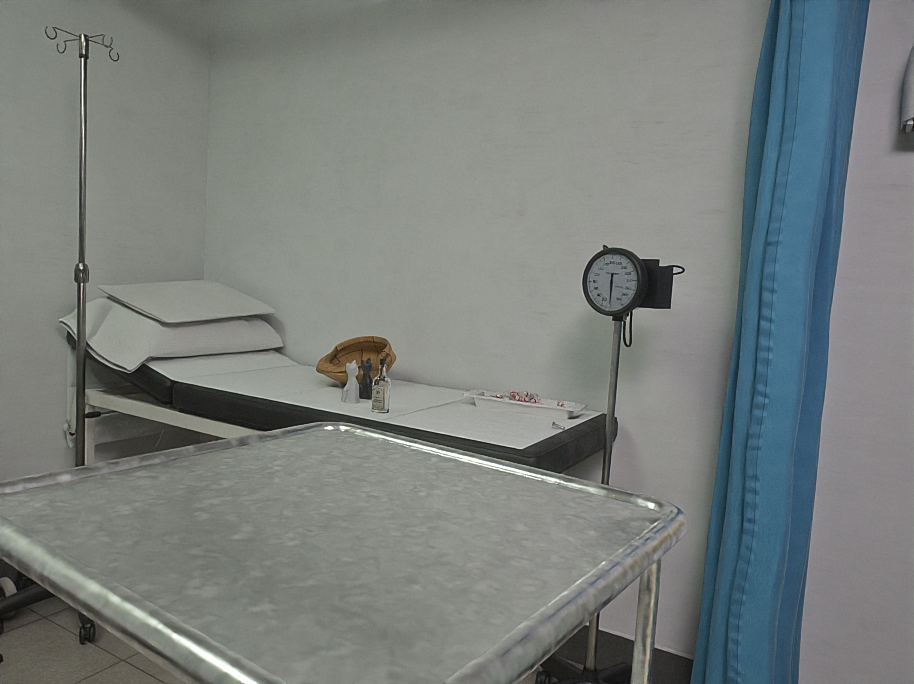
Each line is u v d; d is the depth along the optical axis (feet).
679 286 5.978
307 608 1.459
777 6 4.947
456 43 6.990
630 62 6.101
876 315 5.241
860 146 5.241
